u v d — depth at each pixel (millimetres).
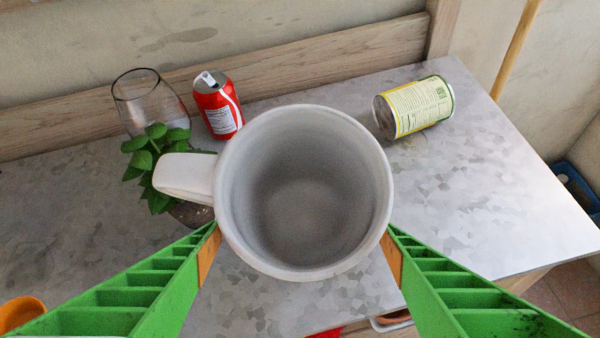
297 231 276
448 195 530
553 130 1119
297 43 639
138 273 132
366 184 221
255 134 194
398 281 154
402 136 602
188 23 590
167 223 549
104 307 109
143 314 107
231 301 471
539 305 1221
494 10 714
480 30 745
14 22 529
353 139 196
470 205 517
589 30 819
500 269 461
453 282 132
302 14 625
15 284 516
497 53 807
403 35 667
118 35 579
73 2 527
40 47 565
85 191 601
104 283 123
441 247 485
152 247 528
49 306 492
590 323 1175
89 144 664
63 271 520
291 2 604
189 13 578
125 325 108
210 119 586
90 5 535
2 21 524
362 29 644
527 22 672
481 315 107
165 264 145
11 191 617
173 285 124
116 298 120
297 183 285
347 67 694
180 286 131
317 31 658
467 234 492
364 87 680
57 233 558
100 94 614
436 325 113
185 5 567
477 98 635
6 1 474
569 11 762
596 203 1152
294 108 189
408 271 143
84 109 629
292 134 220
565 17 772
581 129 1154
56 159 650
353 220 256
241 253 169
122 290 119
